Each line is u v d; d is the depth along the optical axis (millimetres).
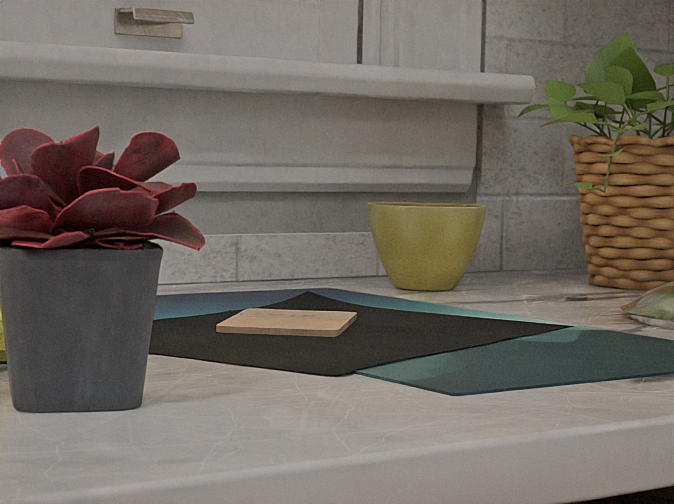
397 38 1348
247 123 1246
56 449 547
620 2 1508
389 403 664
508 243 1442
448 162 1377
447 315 1013
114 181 625
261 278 1277
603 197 1267
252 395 677
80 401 623
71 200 637
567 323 1000
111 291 618
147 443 562
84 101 1157
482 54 1410
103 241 653
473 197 1422
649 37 1537
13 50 1077
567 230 1487
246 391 688
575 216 1492
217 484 510
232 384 708
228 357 793
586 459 615
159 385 700
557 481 606
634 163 1243
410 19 1347
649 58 1539
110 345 622
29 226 621
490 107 1416
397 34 1348
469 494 579
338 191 1321
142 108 1187
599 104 1352
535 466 598
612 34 1505
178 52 1257
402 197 1371
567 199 1484
